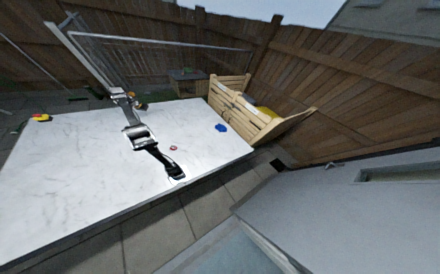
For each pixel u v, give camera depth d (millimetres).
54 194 598
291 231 506
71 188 627
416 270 236
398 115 849
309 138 1481
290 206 683
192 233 1096
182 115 1235
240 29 1601
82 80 2138
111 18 1663
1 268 425
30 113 1786
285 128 1554
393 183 450
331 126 1194
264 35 1303
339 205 495
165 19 1896
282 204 752
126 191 658
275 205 789
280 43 1239
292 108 1489
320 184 728
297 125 1541
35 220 522
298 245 427
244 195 1421
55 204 571
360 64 863
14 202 553
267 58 1467
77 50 800
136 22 1805
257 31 1424
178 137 1007
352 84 965
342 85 1019
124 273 874
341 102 1073
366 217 388
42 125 876
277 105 1654
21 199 564
